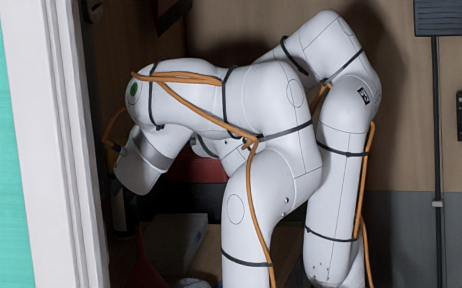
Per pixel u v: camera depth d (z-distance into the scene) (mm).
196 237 2508
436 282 3161
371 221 3178
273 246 2512
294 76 1611
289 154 1594
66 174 1243
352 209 1818
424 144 3067
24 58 1207
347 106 1776
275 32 3123
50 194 1242
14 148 1257
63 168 1234
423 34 2900
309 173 1608
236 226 1552
